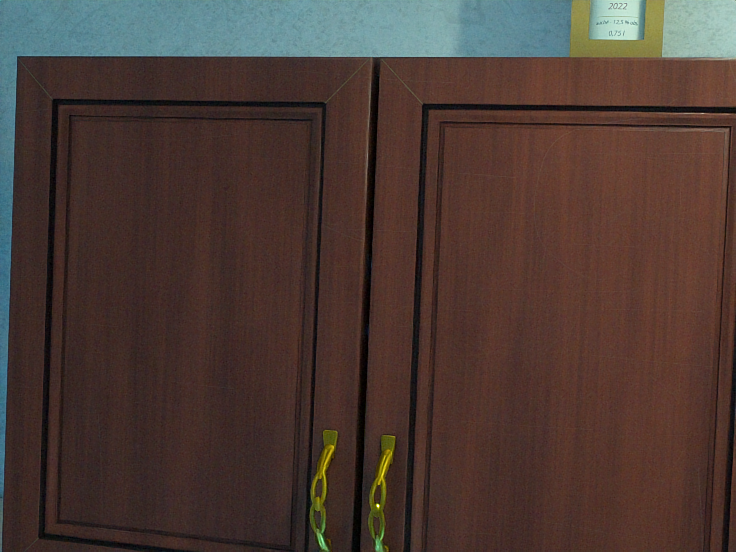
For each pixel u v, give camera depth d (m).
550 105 1.242
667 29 1.517
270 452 1.336
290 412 1.329
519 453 1.262
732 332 1.200
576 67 1.232
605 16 1.329
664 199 1.217
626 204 1.227
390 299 1.289
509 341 1.262
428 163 1.279
